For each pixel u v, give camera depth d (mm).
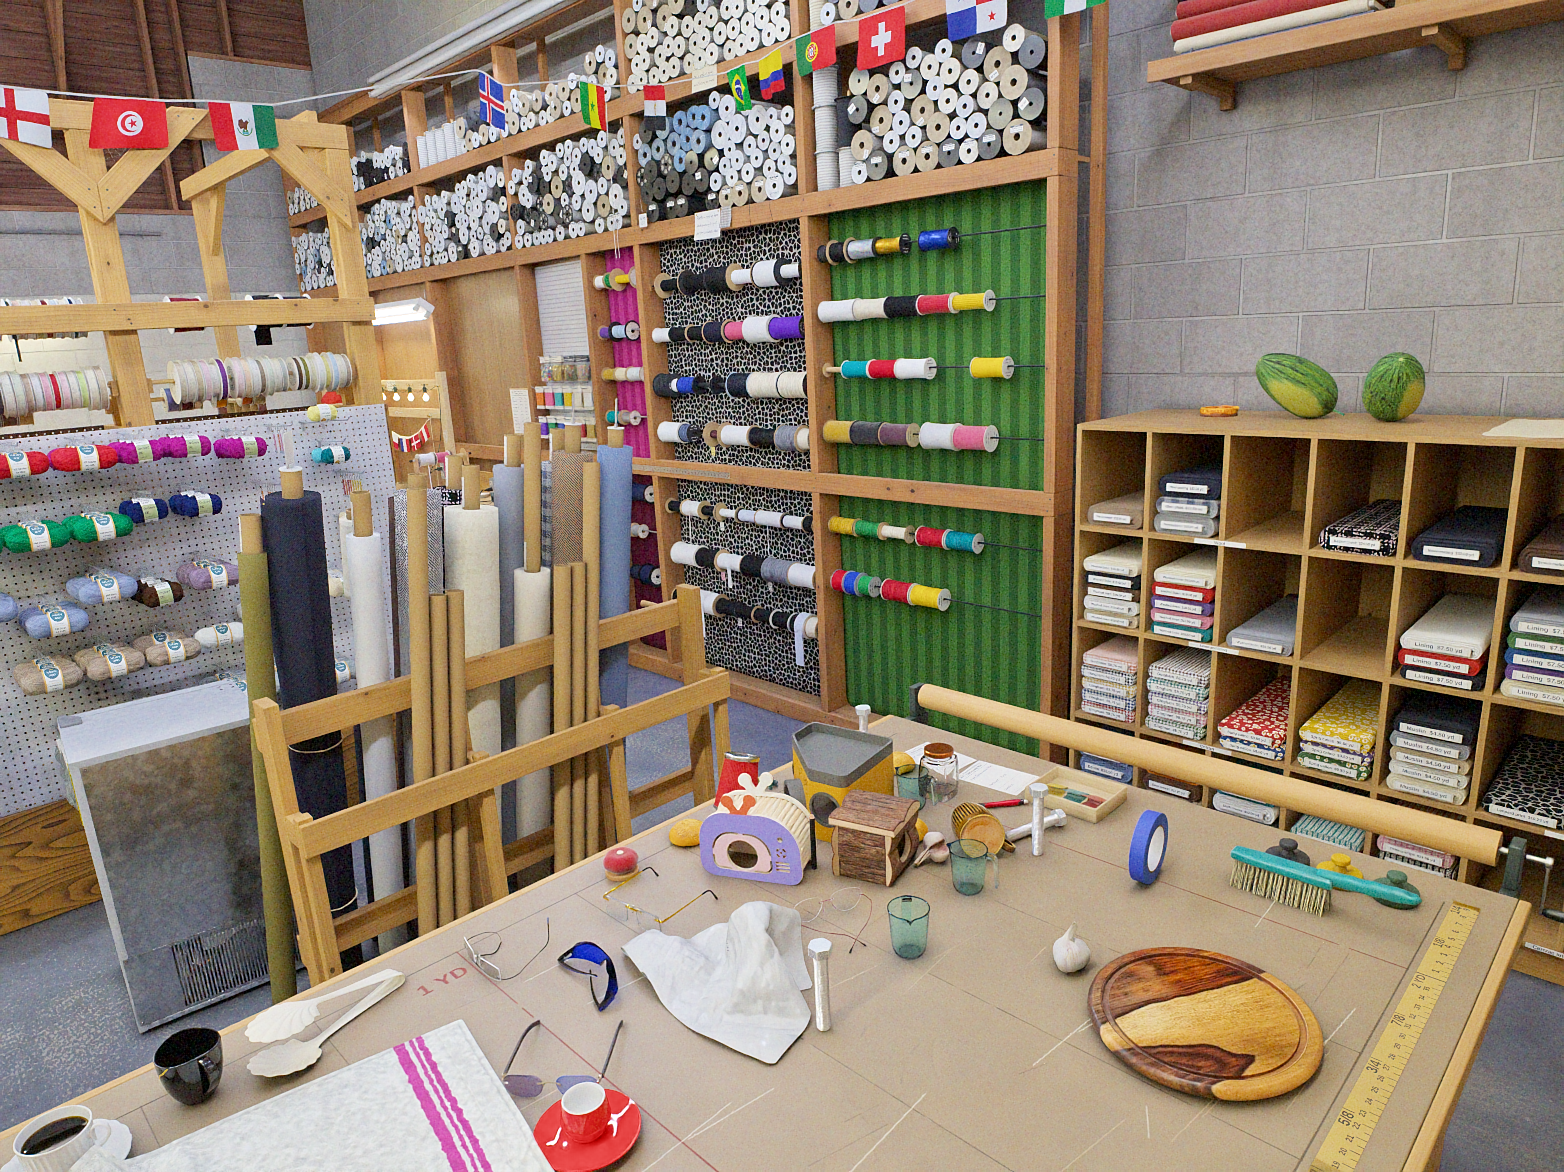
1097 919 1576
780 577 4686
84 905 3442
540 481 3063
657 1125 1205
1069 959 1430
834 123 3972
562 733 2955
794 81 3984
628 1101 1225
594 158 4983
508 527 3123
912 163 3691
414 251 6585
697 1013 1400
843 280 4192
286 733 2580
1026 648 3929
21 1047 2714
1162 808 1921
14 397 3111
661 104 4248
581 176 5102
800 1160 1142
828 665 4595
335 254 3807
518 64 6139
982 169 3470
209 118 3387
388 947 3035
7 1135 1225
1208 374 3555
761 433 4601
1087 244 3771
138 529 3410
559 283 5637
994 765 2149
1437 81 2882
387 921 2859
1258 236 3333
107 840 2611
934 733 2337
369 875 3050
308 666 2620
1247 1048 1246
